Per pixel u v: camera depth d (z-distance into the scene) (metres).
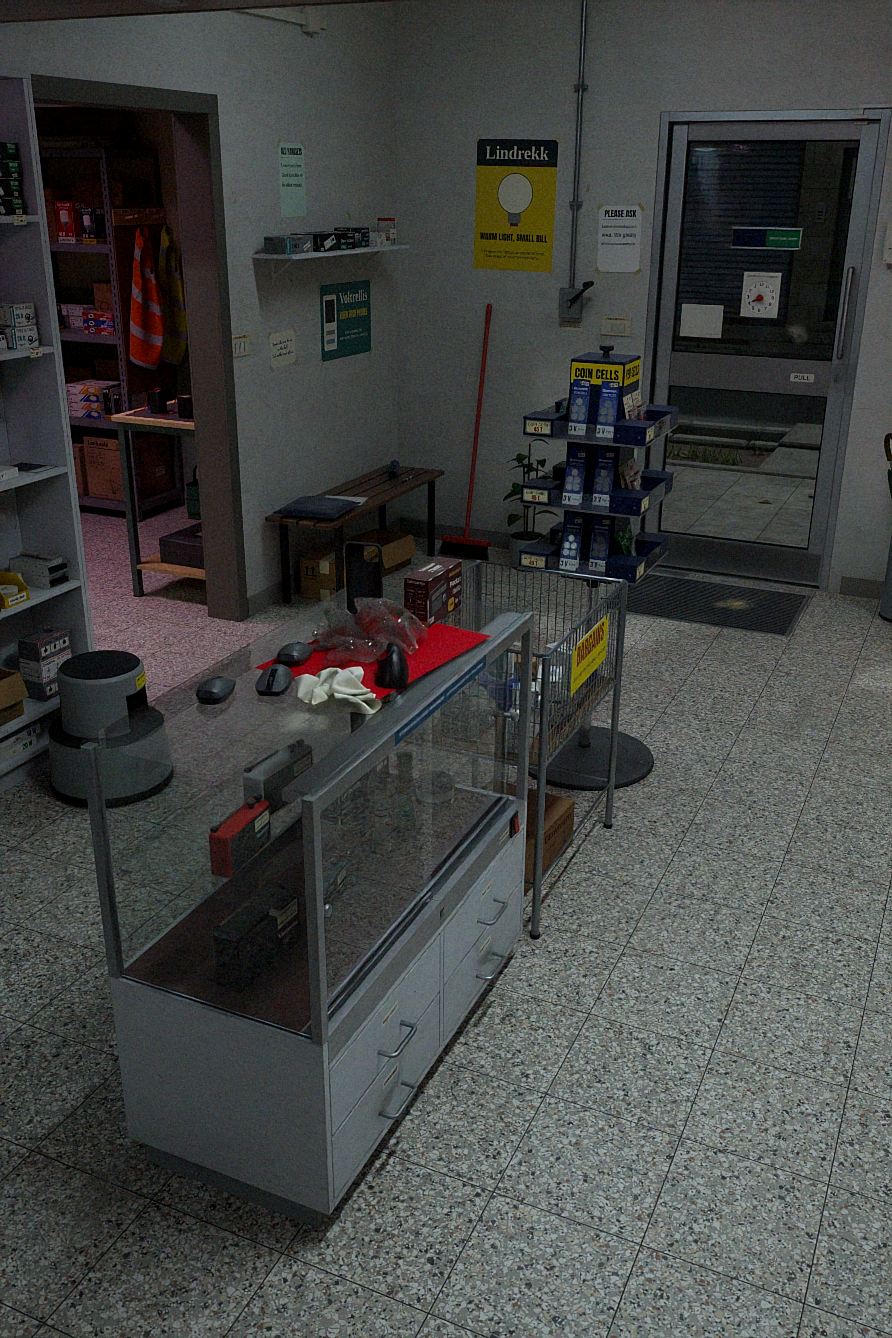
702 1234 2.259
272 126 4.984
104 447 6.868
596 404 3.585
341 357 5.814
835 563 5.767
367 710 2.164
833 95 5.090
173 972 2.248
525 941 3.126
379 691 2.260
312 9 5.031
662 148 5.450
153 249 6.607
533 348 6.027
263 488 5.375
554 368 6.017
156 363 6.596
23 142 3.490
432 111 5.828
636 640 5.189
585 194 5.661
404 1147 2.456
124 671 3.727
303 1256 2.206
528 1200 2.331
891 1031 2.805
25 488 3.952
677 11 5.229
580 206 5.689
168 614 5.452
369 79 5.630
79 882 3.371
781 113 5.198
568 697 3.063
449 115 5.800
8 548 3.991
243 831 2.122
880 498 5.576
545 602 5.649
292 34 5.006
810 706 4.547
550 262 5.840
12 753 3.872
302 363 5.502
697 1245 2.235
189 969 2.257
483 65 5.652
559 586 5.874
